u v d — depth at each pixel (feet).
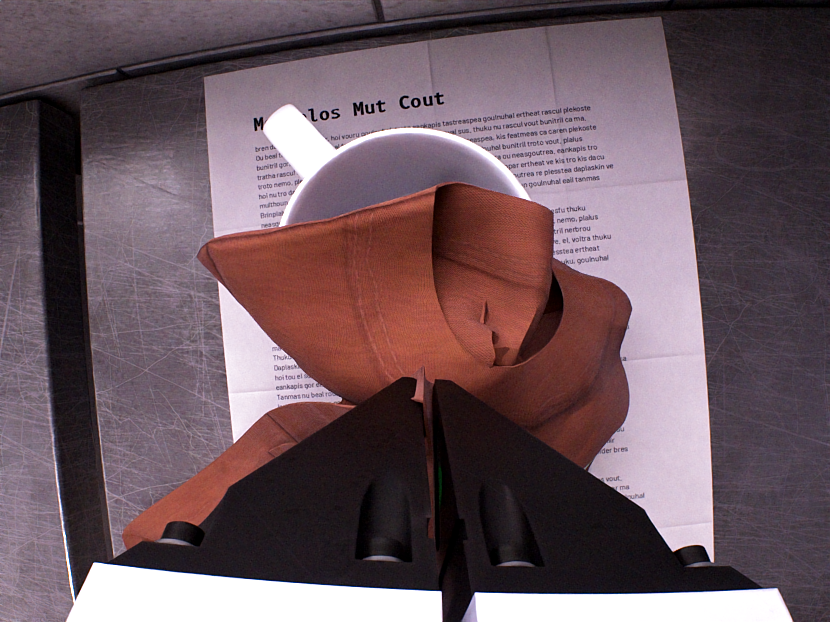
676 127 0.719
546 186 0.741
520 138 0.745
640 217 0.726
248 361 0.794
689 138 0.717
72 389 0.892
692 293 0.718
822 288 0.696
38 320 0.839
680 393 0.721
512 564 0.202
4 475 0.851
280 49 0.818
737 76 0.708
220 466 0.787
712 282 0.716
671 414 0.723
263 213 0.790
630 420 0.730
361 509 0.234
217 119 0.798
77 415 0.899
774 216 0.704
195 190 0.804
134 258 0.817
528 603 0.179
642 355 0.727
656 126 0.722
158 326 0.813
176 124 0.808
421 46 0.761
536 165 0.743
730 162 0.711
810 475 0.698
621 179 0.729
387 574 0.193
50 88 0.849
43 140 0.854
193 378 0.806
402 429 0.308
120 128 0.819
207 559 0.191
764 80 0.703
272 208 0.789
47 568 0.842
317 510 0.227
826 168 0.693
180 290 0.808
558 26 0.737
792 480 0.702
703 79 0.714
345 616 0.171
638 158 0.726
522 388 0.455
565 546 0.215
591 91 0.732
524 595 0.182
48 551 0.842
